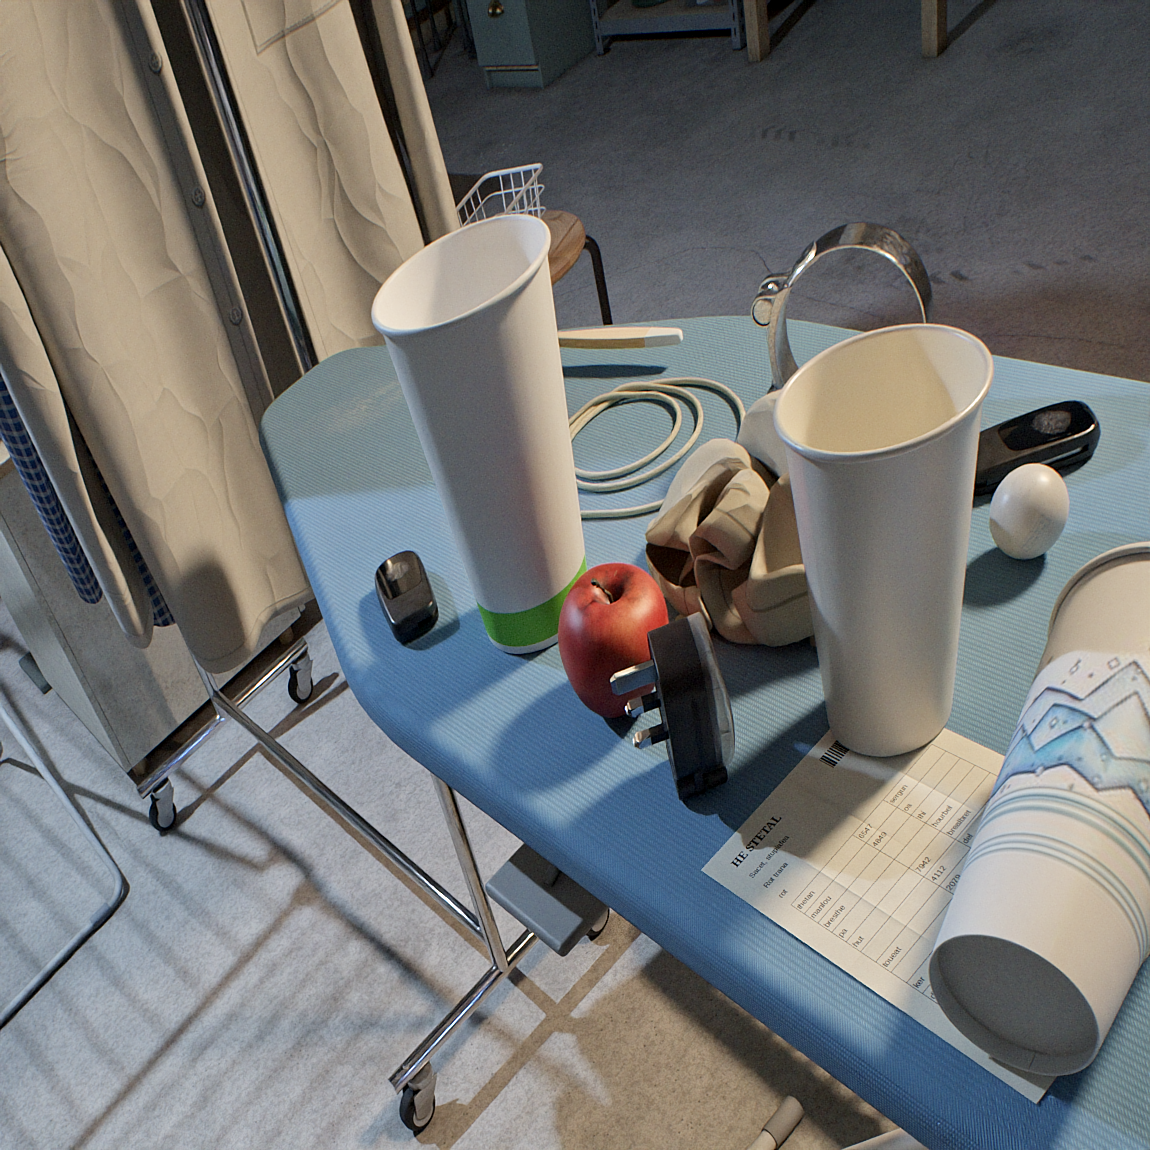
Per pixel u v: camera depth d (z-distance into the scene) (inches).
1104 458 24.27
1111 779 15.75
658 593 23.71
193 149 42.93
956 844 19.66
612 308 123.16
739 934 20.17
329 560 33.44
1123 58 116.25
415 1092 65.71
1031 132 113.74
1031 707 17.43
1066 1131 16.13
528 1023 69.03
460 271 25.29
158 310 44.99
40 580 88.35
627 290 124.50
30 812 103.40
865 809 20.82
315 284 48.52
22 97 38.52
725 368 32.05
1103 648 16.76
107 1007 83.54
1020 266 99.91
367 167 46.85
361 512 34.52
